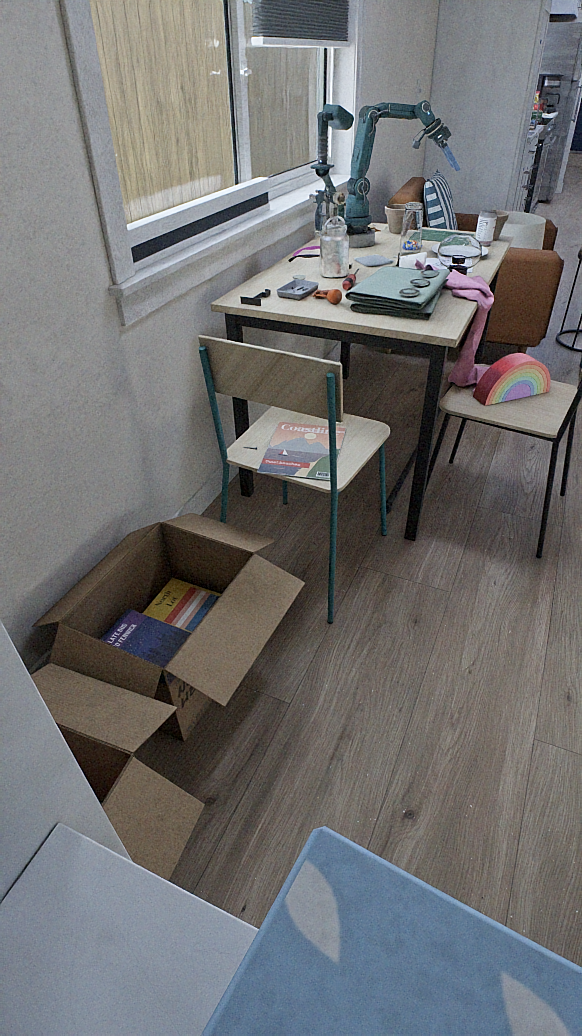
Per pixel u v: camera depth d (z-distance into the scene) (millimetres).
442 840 1236
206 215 1712
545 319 2782
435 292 1651
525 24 3126
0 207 1073
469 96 3449
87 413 1452
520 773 1348
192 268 1679
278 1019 101
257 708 1502
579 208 6220
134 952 178
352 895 116
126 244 1408
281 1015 101
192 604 1618
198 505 2094
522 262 2639
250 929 183
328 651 1640
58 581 1512
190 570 1688
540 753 1385
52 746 197
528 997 102
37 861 199
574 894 1142
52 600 1508
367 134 1973
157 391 1706
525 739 1415
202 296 1794
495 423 1744
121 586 1529
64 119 1149
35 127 1093
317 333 1681
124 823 979
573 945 1072
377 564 1910
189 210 1630
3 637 163
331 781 1346
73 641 1318
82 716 1131
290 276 1916
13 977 172
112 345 1472
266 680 1569
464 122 3544
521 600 1773
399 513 2115
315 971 106
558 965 105
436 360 1569
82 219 1268
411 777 1349
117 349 1494
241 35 1762
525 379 1810
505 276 2699
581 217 5867
